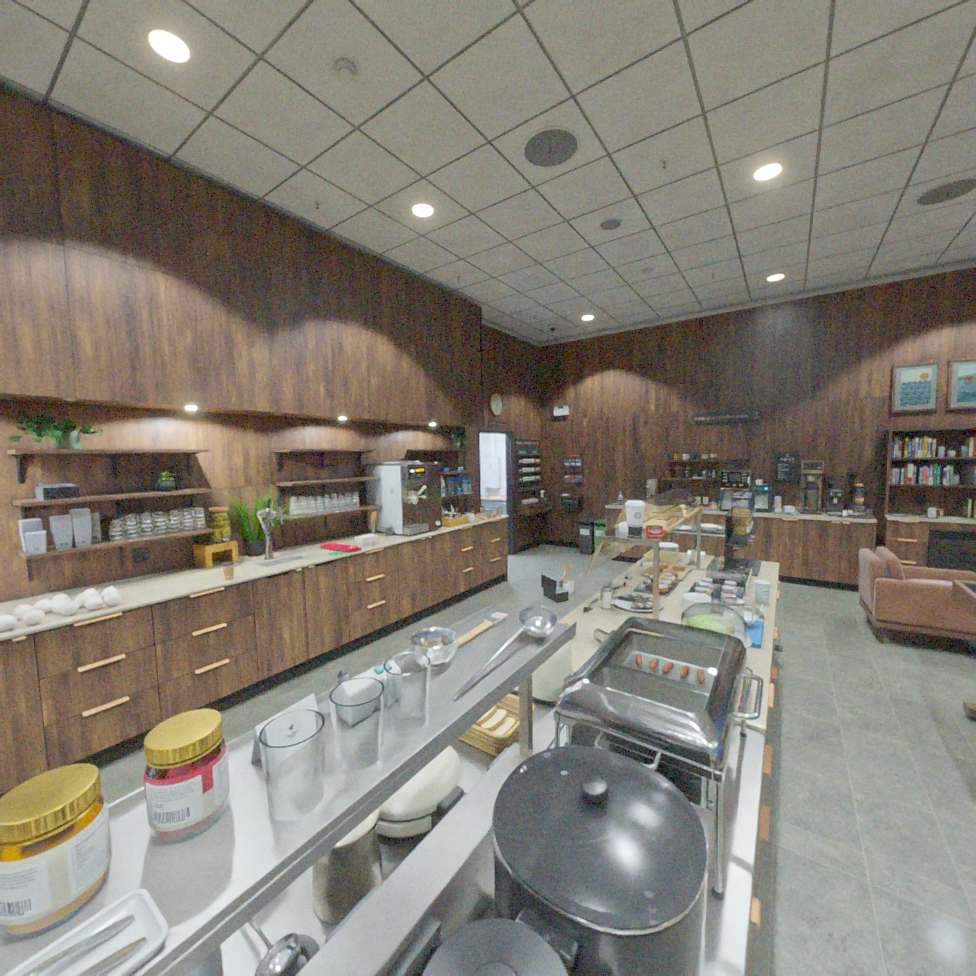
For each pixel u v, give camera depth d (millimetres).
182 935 342
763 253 4520
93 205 2583
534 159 3000
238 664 2990
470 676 738
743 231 4066
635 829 617
